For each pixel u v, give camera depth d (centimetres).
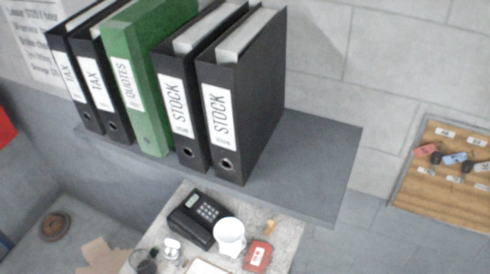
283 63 81.5
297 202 72.6
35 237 232.3
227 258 120.8
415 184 92.7
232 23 71.4
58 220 238.6
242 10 74.1
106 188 208.7
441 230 102.1
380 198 104.9
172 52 66.4
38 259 218.7
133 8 66.0
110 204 227.0
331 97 87.7
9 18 130.1
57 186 258.1
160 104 76.5
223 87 58.0
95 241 230.2
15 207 221.4
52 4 110.9
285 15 73.3
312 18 75.1
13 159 212.5
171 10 70.2
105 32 61.4
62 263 217.0
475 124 73.0
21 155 218.4
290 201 72.9
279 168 79.9
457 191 87.2
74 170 216.0
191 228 121.6
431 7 61.3
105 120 84.0
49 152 217.6
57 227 234.0
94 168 195.3
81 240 230.9
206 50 59.4
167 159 83.7
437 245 107.8
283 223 130.5
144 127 77.6
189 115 67.0
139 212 209.8
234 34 65.7
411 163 88.5
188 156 77.5
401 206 101.3
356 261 137.0
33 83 159.7
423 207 97.3
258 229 129.1
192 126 69.0
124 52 62.8
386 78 76.7
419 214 99.8
